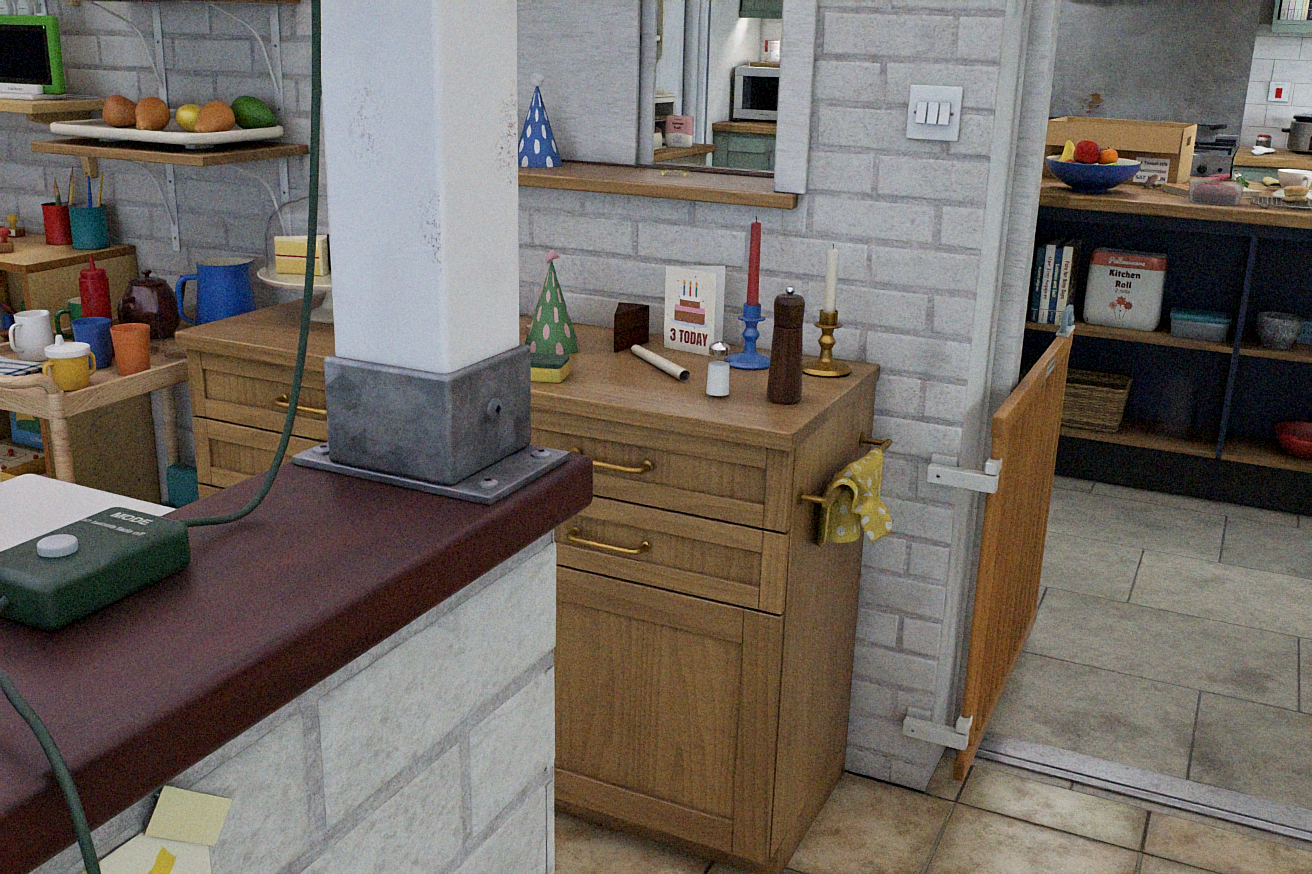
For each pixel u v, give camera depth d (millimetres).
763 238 2251
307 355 2189
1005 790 2415
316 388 2225
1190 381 4080
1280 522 3793
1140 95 5996
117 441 2973
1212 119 5888
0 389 2249
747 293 2153
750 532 1919
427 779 622
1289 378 3948
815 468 1972
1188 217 3707
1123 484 4066
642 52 2485
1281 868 2203
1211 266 3962
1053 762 2492
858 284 2198
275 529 586
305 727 533
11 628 486
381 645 573
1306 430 3927
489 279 638
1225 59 5798
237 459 2368
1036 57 2148
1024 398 2291
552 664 728
